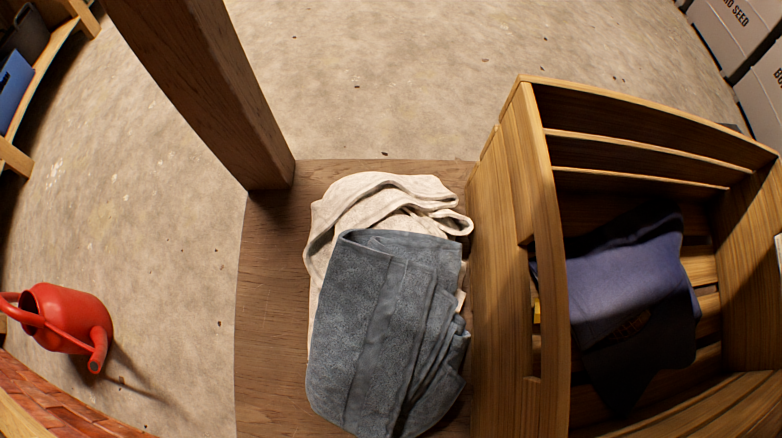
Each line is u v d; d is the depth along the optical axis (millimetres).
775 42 473
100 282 566
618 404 330
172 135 687
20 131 722
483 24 820
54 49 641
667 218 379
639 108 235
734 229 354
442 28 805
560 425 154
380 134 690
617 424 304
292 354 368
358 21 807
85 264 576
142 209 626
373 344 309
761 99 664
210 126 282
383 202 347
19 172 592
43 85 801
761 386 191
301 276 397
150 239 605
